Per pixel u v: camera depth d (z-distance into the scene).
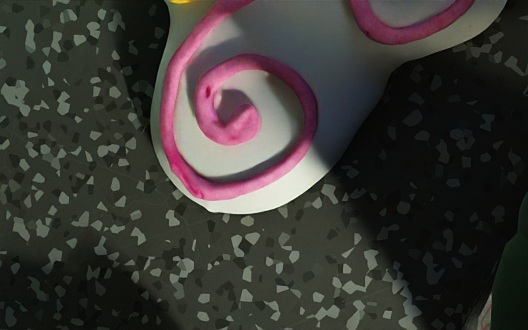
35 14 0.280
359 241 0.266
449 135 0.261
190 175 0.260
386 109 0.264
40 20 0.280
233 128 0.256
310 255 0.268
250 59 0.255
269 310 0.271
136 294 0.277
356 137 0.266
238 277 0.272
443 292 0.263
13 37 0.281
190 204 0.274
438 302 0.263
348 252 0.267
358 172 0.266
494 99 0.259
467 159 0.261
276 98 0.256
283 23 0.256
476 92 0.260
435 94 0.262
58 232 0.280
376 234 0.265
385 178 0.264
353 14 0.252
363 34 0.253
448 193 0.262
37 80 0.280
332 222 0.267
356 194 0.266
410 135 0.263
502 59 0.259
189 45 0.258
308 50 0.255
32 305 0.282
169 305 0.275
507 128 0.259
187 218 0.274
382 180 0.265
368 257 0.266
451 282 0.262
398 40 0.251
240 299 0.272
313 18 0.254
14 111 0.282
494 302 0.105
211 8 0.257
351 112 0.257
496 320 0.105
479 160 0.260
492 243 0.260
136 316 0.277
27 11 0.280
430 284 0.263
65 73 0.279
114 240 0.278
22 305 0.283
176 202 0.274
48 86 0.280
